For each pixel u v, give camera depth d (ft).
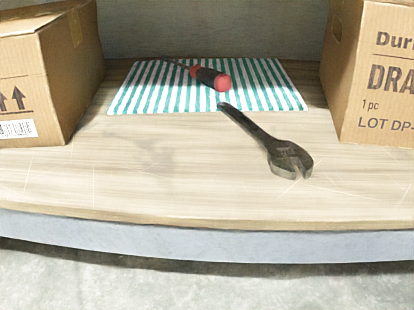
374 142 1.379
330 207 1.079
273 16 2.397
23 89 1.263
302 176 1.228
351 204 1.086
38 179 1.233
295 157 1.263
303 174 1.212
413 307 1.478
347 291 1.616
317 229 1.054
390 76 1.202
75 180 1.229
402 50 1.135
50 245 1.925
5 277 1.689
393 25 1.093
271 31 2.467
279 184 1.194
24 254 1.849
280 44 2.519
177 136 1.489
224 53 2.606
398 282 1.624
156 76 2.092
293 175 1.192
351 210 1.061
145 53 2.657
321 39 2.457
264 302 1.602
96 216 1.110
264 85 1.935
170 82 1.997
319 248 1.149
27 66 1.207
